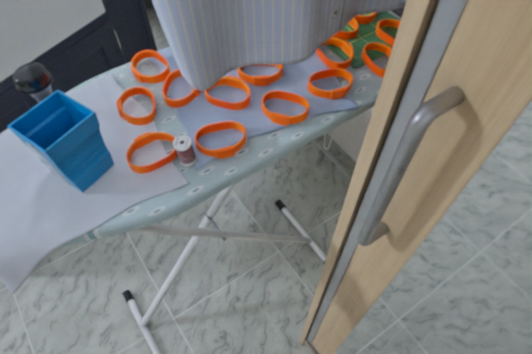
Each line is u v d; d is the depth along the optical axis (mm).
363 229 428
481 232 336
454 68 281
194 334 1283
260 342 1269
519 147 265
